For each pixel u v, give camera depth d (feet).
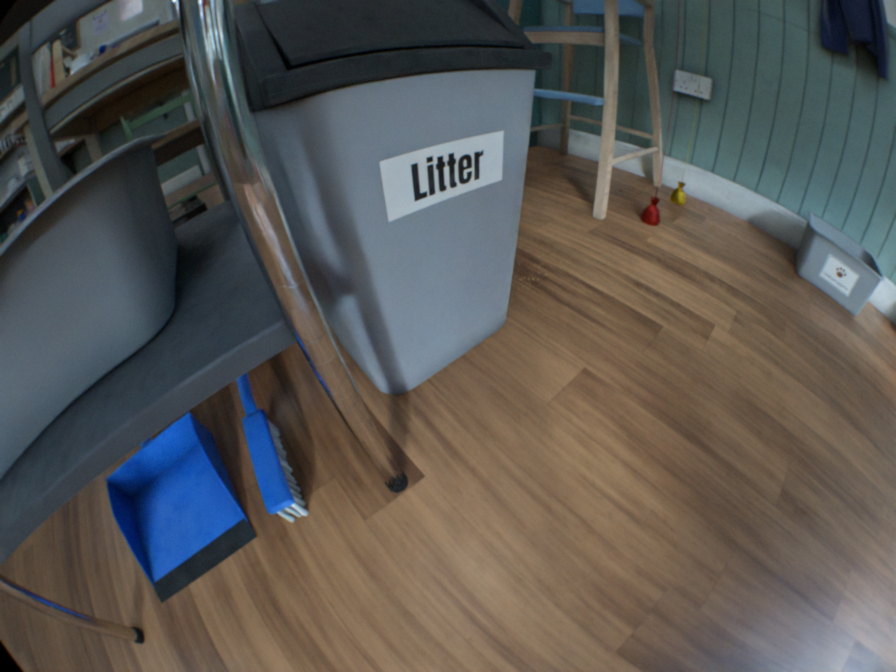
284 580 1.004
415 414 1.595
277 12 0.611
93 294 0.437
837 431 1.142
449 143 0.998
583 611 0.900
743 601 0.740
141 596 0.758
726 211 3.259
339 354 0.764
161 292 0.629
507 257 1.599
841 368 1.449
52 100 0.626
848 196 1.781
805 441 1.177
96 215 0.376
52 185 0.708
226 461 1.396
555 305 2.102
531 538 1.141
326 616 0.912
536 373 1.729
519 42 0.958
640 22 2.603
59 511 0.894
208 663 0.630
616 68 2.139
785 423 1.291
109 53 0.813
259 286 0.738
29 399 0.332
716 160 3.050
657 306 2.046
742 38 1.805
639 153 3.026
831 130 1.587
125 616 0.628
